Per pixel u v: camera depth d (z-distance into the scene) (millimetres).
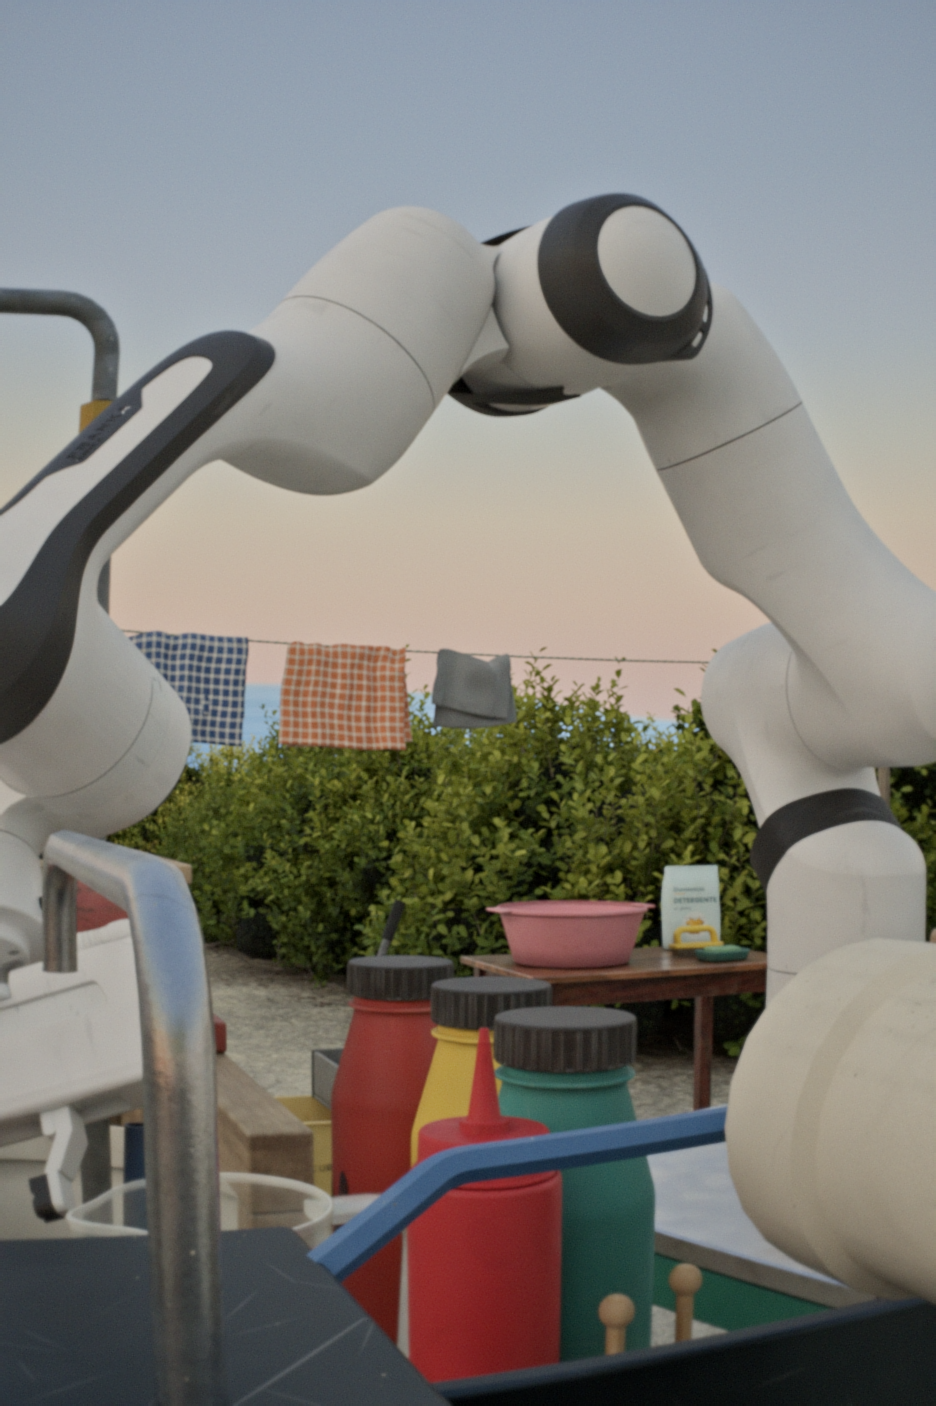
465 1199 432
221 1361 172
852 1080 249
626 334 765
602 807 6355
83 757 649
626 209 760
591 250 748
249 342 693
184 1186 170
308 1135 784
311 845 8107
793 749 932
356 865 7505
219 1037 1027
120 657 656
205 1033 175
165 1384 169
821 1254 255
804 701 901
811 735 910
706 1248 748
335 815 7767
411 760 7747
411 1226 447
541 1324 436
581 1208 481
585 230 751
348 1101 677
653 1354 282
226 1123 831
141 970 179
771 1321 707
